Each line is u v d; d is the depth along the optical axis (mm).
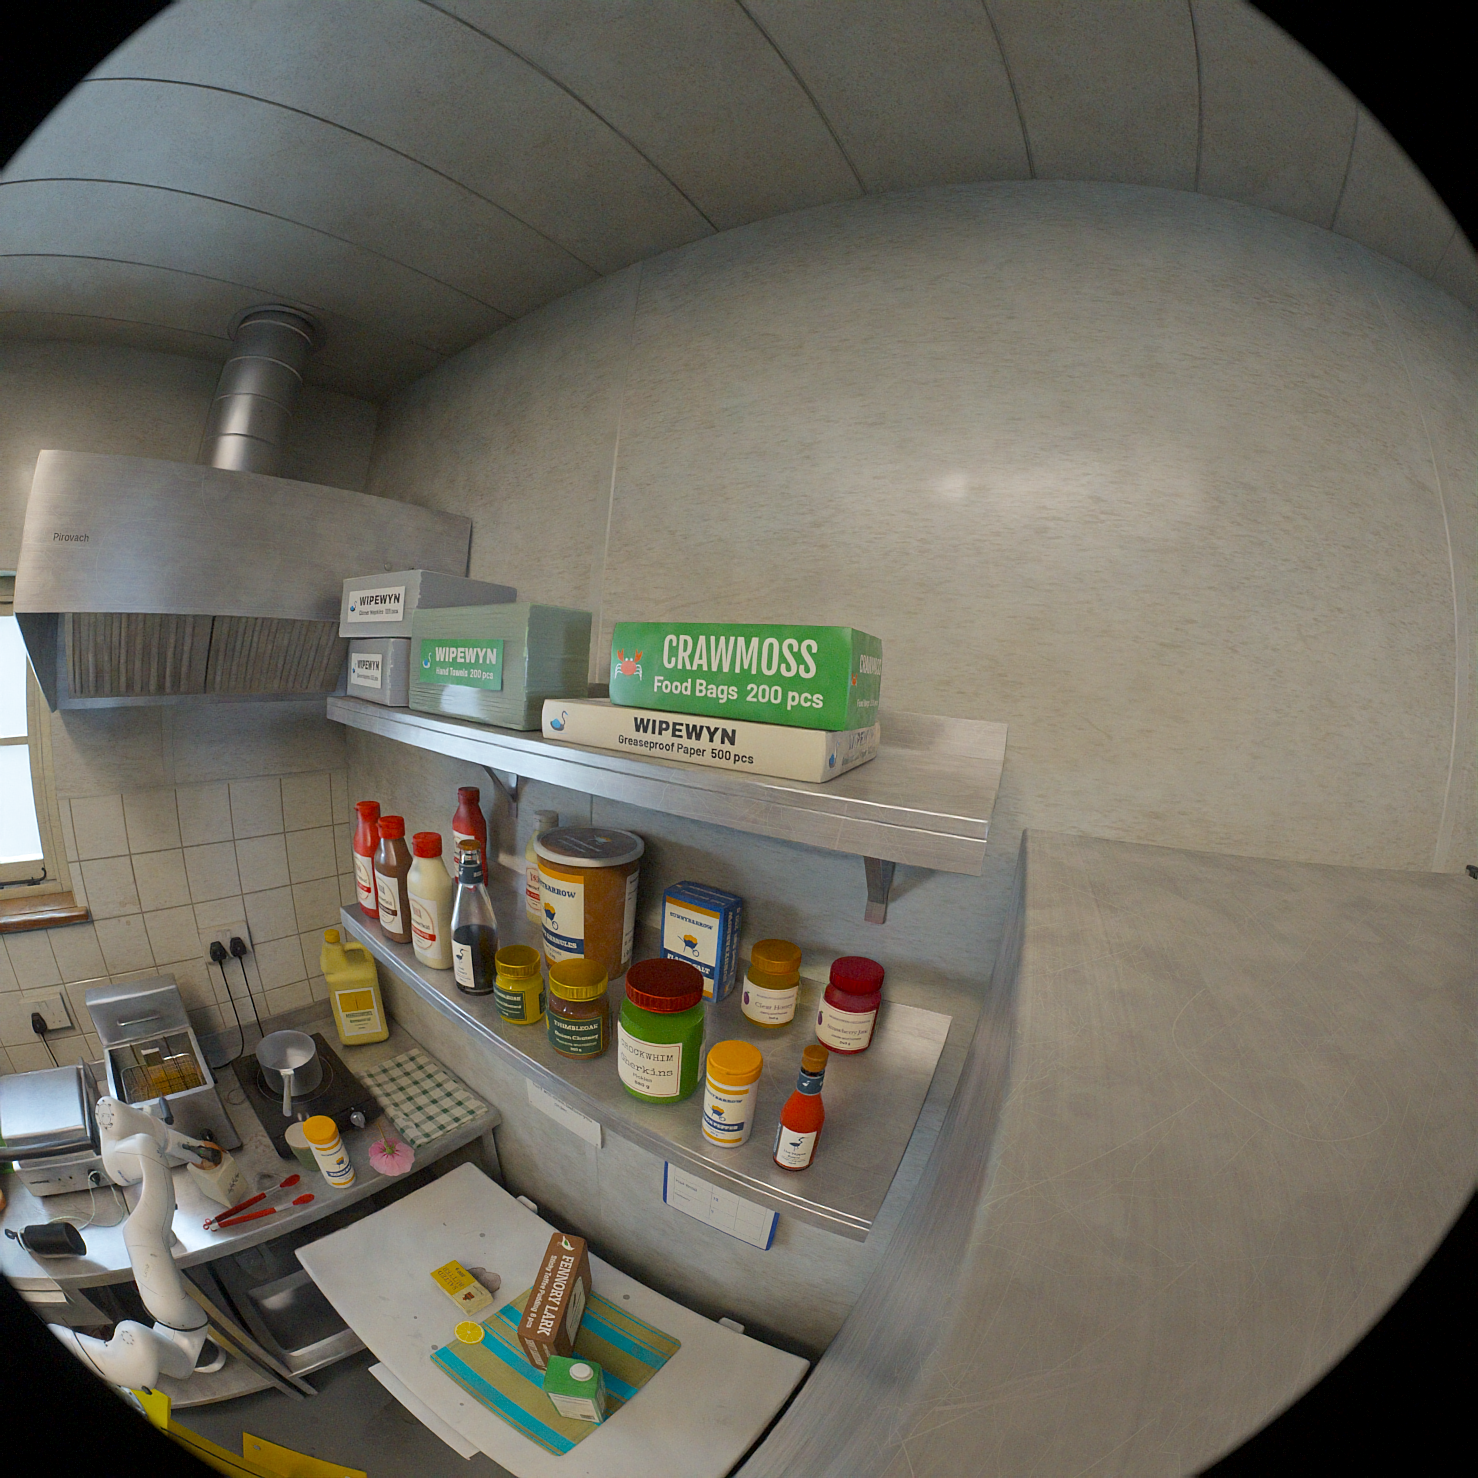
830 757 370
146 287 433
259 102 193
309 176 387
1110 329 423
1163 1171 80
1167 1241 57
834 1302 635
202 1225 415
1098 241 400
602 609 814
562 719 469
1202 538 406
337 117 294
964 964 560
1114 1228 69
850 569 617
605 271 786
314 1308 629
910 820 305
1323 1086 77
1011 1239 76
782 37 274
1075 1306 51
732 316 676
